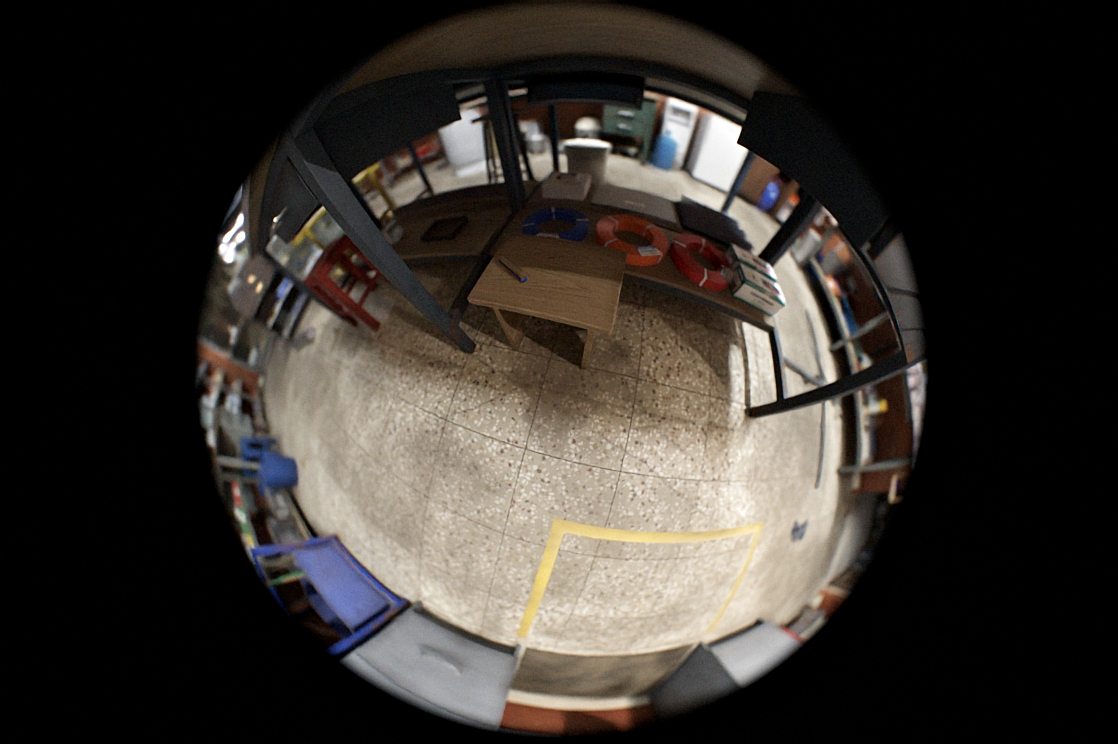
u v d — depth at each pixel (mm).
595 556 449
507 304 384
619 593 386
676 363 644
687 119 785
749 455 511
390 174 1694
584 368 636
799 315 716
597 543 465
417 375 664
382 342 727
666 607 332
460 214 717
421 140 1381
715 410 581
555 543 470
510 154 450
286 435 544
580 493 524
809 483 396
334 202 103
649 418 588
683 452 545
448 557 438
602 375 640
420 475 541
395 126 114
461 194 784
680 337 676
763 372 612
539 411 610
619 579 409
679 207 694
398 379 662
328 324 829
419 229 717
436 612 320
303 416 603
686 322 697
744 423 554
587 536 475
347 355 721
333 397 643
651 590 377
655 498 503
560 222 633
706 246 536
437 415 612
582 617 350
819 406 518
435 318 448
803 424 508
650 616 323
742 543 386
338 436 575
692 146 1111
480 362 670
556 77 293
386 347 716
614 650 253
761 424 543
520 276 389
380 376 670
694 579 367
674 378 626
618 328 694
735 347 656
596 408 607
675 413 588
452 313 531
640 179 1188
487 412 613
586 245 436
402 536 450
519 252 436
